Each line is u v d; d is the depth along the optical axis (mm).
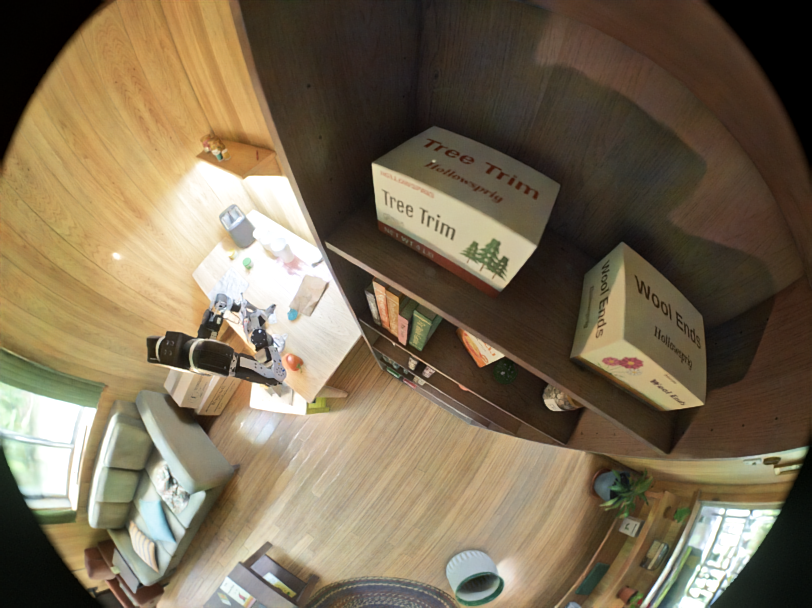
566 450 1404
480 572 816
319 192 272
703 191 122
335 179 282
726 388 131
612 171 215
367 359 1704
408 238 318
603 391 251
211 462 1025
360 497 1291
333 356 976
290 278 1122
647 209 211
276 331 1010
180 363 471
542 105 210
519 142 277
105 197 432
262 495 1222
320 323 1034
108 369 684
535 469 1361
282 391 1137
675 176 146
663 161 148
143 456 790
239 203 1242
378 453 1433
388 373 1667
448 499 1295
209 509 970
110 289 627
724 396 130
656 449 207
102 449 506
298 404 1124
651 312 193
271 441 1413
